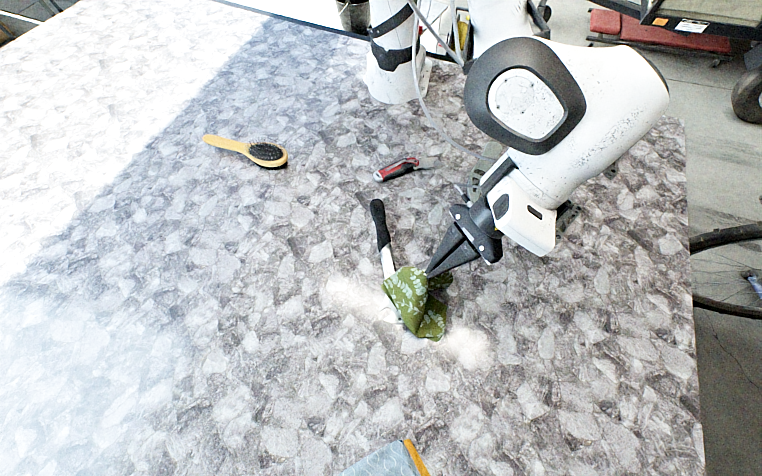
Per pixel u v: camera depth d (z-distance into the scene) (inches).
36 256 24.34
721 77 84.85
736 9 65.49
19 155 29.11
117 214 26.11
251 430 18.84
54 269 23.82
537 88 10.55
